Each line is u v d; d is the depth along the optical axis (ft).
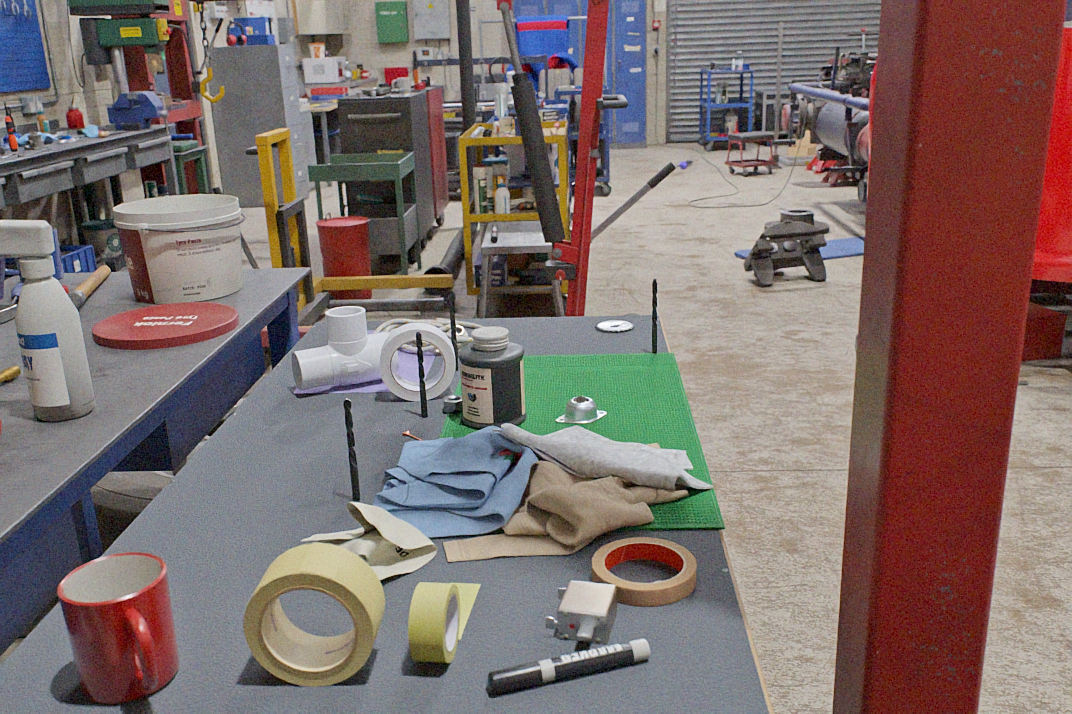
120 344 4.875
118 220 5.627
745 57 39.154
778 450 10.704
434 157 21.966
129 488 7.859
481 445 3.992
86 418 3.983
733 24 38.802
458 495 3.693
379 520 3.281
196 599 3.121
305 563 2.612
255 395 4.916
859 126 21.649
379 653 2.812
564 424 4.387
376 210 19.370
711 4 38.607
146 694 2.650
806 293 16.934
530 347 5.518
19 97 17.897
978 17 2.222
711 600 3.013
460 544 3.383
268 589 2.592
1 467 3.542
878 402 2.586
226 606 3.076
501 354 4.280
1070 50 11.041
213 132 27.217
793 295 16.838
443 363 4.802
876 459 2.615
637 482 3.673
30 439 3.788
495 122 16.614
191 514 3.689
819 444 10.821
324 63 34.903
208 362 4.979
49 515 3.494
